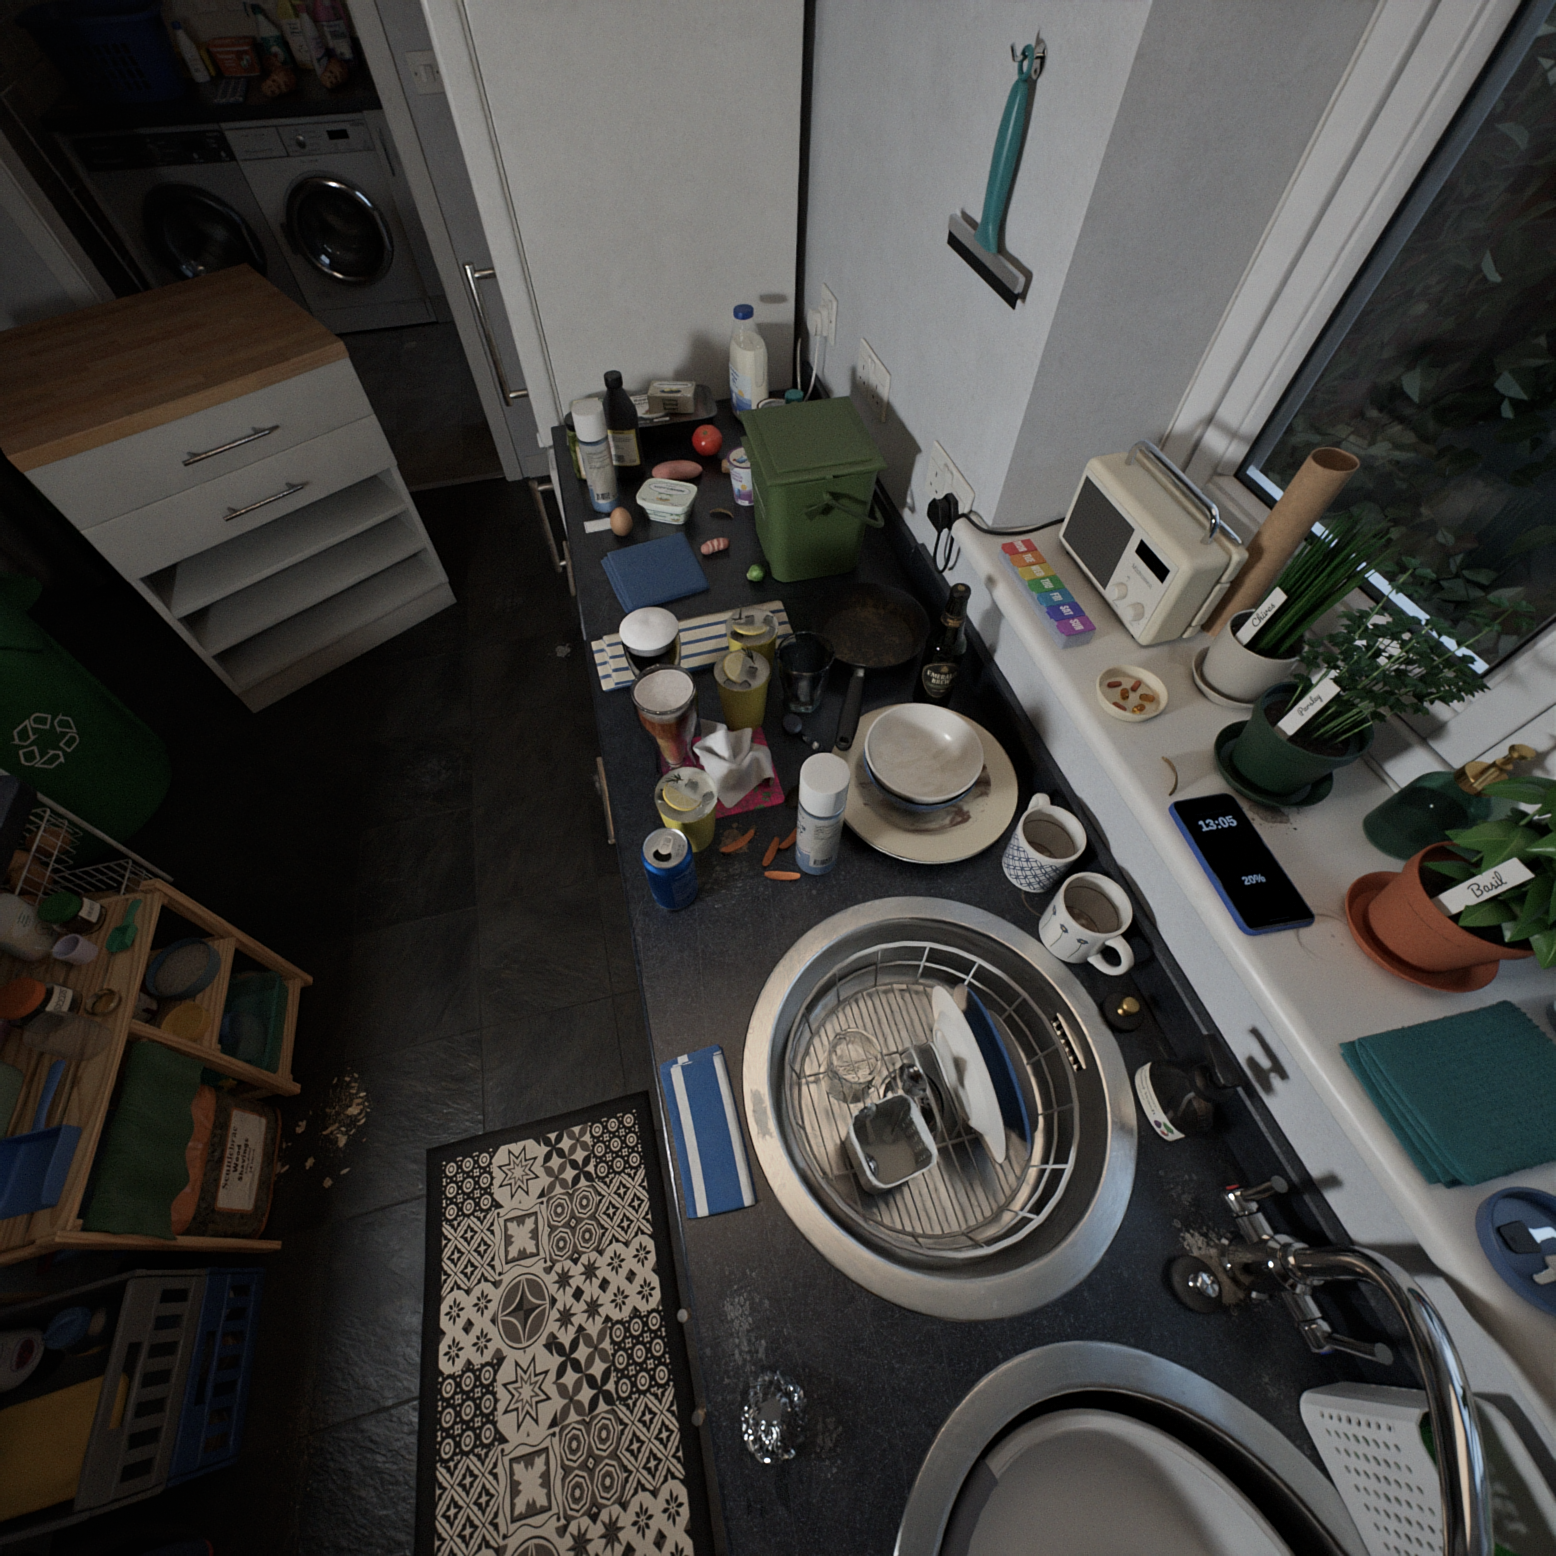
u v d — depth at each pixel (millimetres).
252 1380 1418
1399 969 670
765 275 1539
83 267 2288
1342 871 730
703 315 1572
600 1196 1566
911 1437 667
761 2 1221
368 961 1888
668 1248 1509
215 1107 1522
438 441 3293
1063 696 887
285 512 2043
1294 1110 713
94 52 2993
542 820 2120
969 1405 676
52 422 1679
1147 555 852
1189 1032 813
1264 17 652
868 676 1196
